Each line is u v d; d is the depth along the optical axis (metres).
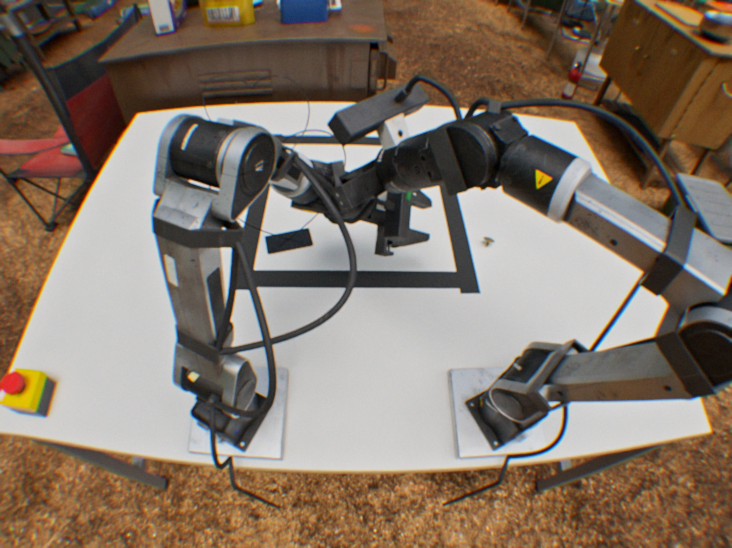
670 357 0.262
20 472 1.151
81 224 0.813
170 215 0.320
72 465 1.193
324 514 1.202
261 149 0.328
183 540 1.107
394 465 0.574
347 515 1.204
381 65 1.453
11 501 1.096
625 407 0.631
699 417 0.615
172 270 0.350
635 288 0.446
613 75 2.225
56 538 1.048
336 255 0.789
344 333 0.695
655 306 0.757
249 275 0.330
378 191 0.446
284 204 0.862
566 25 3.094
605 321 0.731
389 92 0.412
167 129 0.320
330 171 0.568
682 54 1.604
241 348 0.403
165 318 0.692
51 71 1.034
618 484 1.259
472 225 0.852
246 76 1.059
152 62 0.986
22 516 1.074
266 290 0.737
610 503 1.220
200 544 1.107
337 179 0.574
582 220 0.294
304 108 1.080
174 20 0.999
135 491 1.178
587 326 0.723
